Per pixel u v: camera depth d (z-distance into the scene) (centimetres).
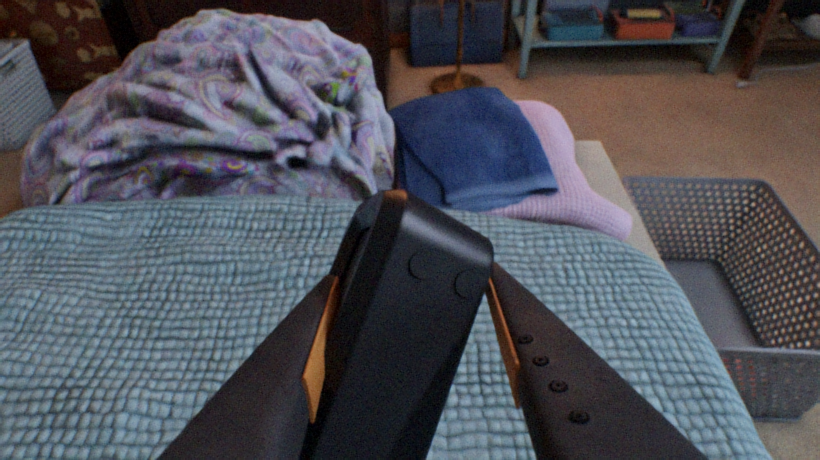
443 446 48.7
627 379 53.3
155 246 69.8
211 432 11.8
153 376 55.1
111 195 87.8
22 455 49.1
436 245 16.9
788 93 229.2
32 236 71.7
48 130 87.5
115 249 70.2
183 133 83.0
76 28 221.5
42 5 215.1
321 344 15.7
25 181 91.0
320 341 15.6
